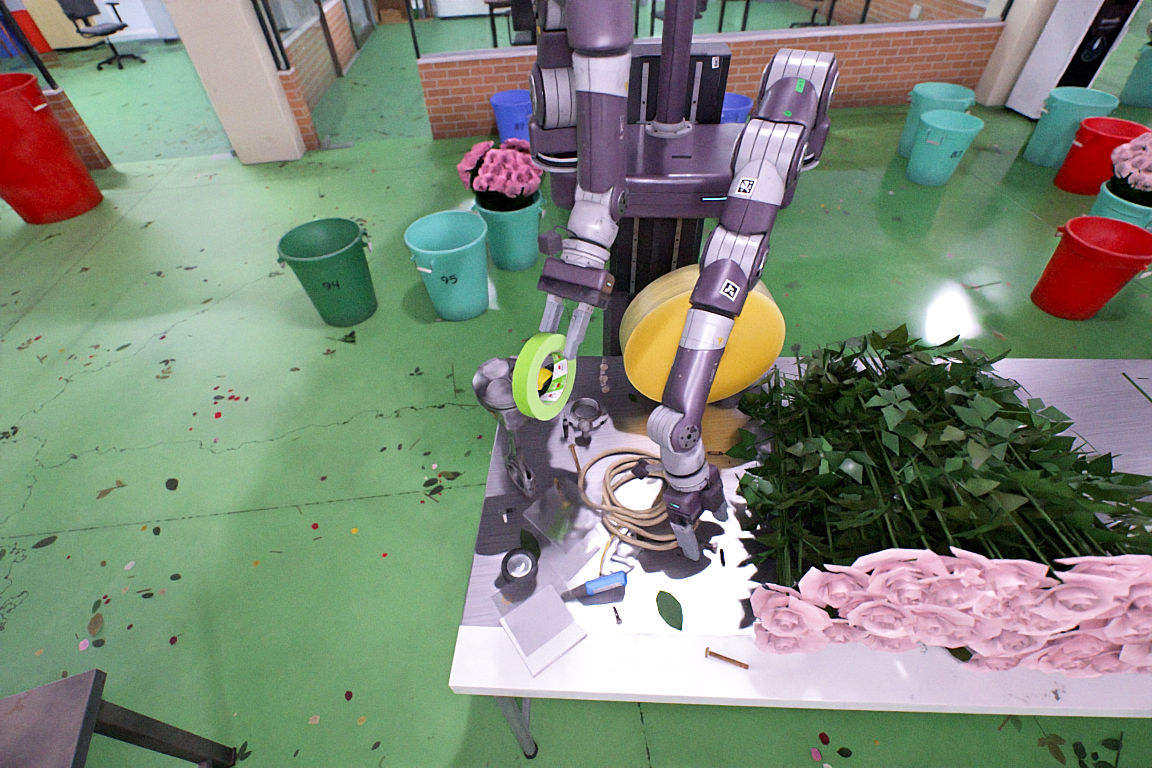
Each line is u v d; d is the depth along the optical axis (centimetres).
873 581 62.9
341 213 362.0
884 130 433.0
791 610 66.3
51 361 261.1
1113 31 389.2
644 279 129.8
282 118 408.6
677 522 81.8
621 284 131.4
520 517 94.6
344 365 250.8
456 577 174.3
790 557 78.8
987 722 139.5
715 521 92.6
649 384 106.5
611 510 92.2
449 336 263.2
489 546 90.8
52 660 159.3
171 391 242.4
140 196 395.6
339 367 249.9
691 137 96.7
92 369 255.6
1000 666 69.8
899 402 83.4
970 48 447.3
